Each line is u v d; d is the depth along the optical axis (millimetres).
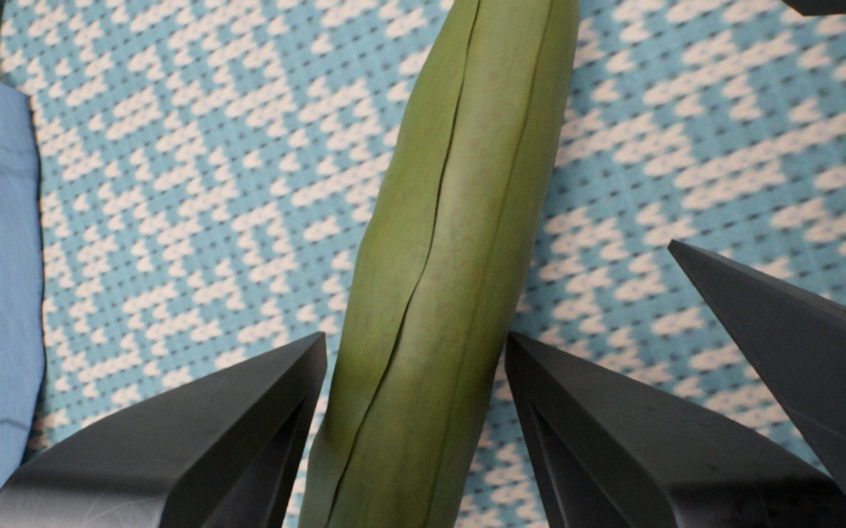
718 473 73
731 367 137
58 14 185
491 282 120
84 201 188
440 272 120
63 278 193
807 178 130
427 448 122
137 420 89
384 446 122
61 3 185
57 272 193
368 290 126
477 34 121
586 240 144
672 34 135
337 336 166
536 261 148
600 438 89
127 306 186
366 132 159
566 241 146
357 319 129
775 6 129
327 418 132
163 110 177
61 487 71
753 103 132
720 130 134
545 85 120
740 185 134
